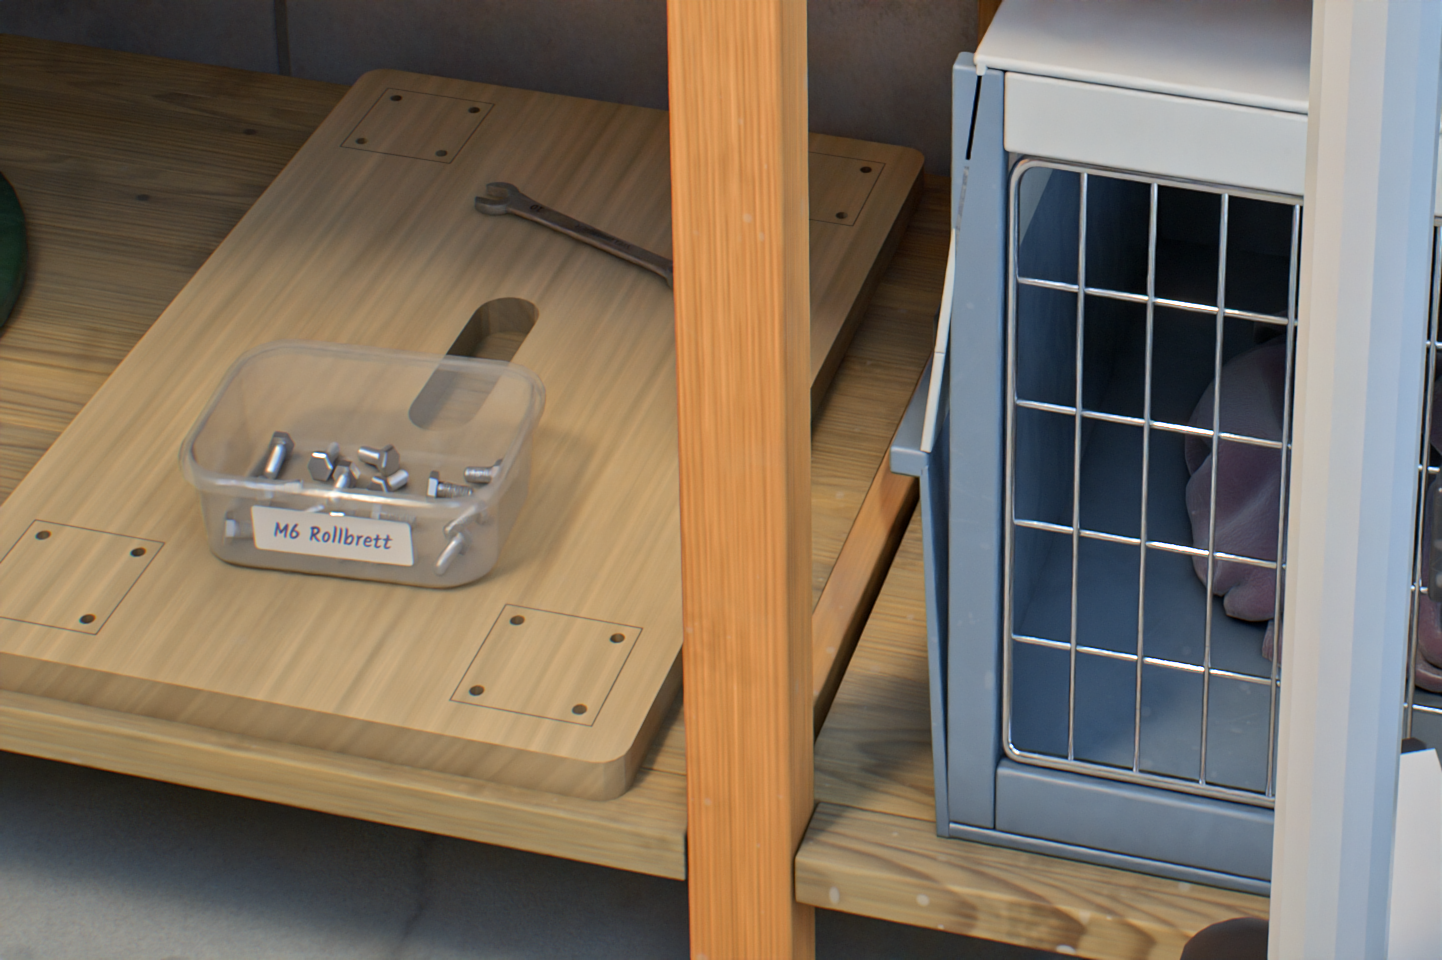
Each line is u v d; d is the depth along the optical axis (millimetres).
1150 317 1213
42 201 1687
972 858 1295
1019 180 1206
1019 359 1389
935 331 1318
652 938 1441
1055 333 1455
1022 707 1364
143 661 1350
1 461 1493
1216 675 1261
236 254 1619
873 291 1642
